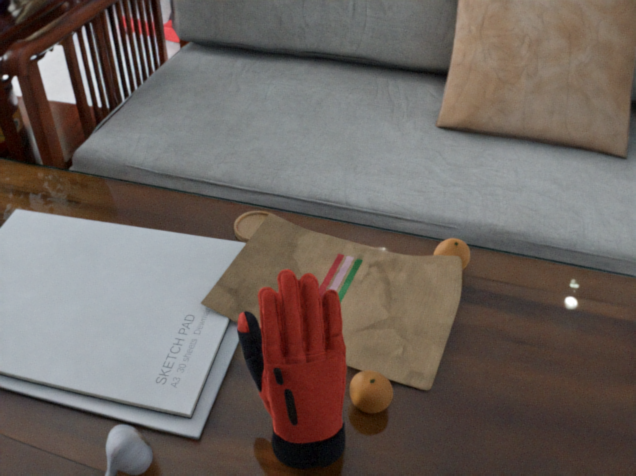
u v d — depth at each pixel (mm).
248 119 1470
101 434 720
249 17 1655
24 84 1274
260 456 703
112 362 772
